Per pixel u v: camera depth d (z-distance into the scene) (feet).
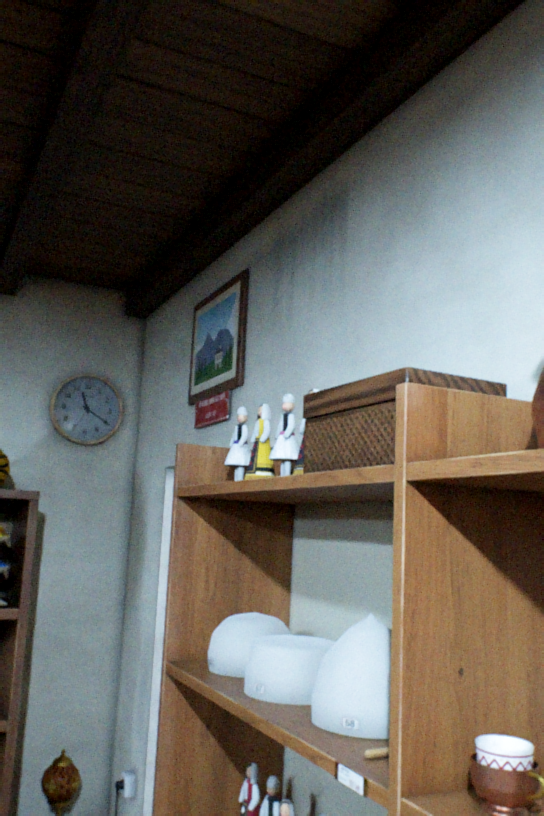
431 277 4.666
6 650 8.922
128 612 10.006
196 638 5.477
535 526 3.229
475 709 2.977
